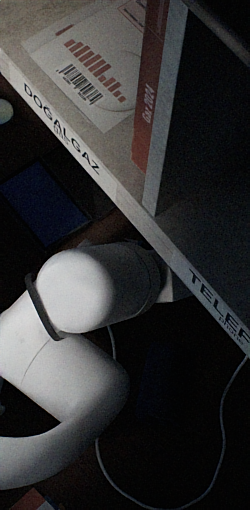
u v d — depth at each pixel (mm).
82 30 902
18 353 937
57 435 880
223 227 834
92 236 1253
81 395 917
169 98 684
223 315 824
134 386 1177
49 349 933
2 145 1299
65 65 887
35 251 1241
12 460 868
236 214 839
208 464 1143
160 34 682
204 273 816
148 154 817
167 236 828
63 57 890
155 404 1121
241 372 1191
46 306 927
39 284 930
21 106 1325
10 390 1167
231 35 568
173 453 1147
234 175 854
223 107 748
